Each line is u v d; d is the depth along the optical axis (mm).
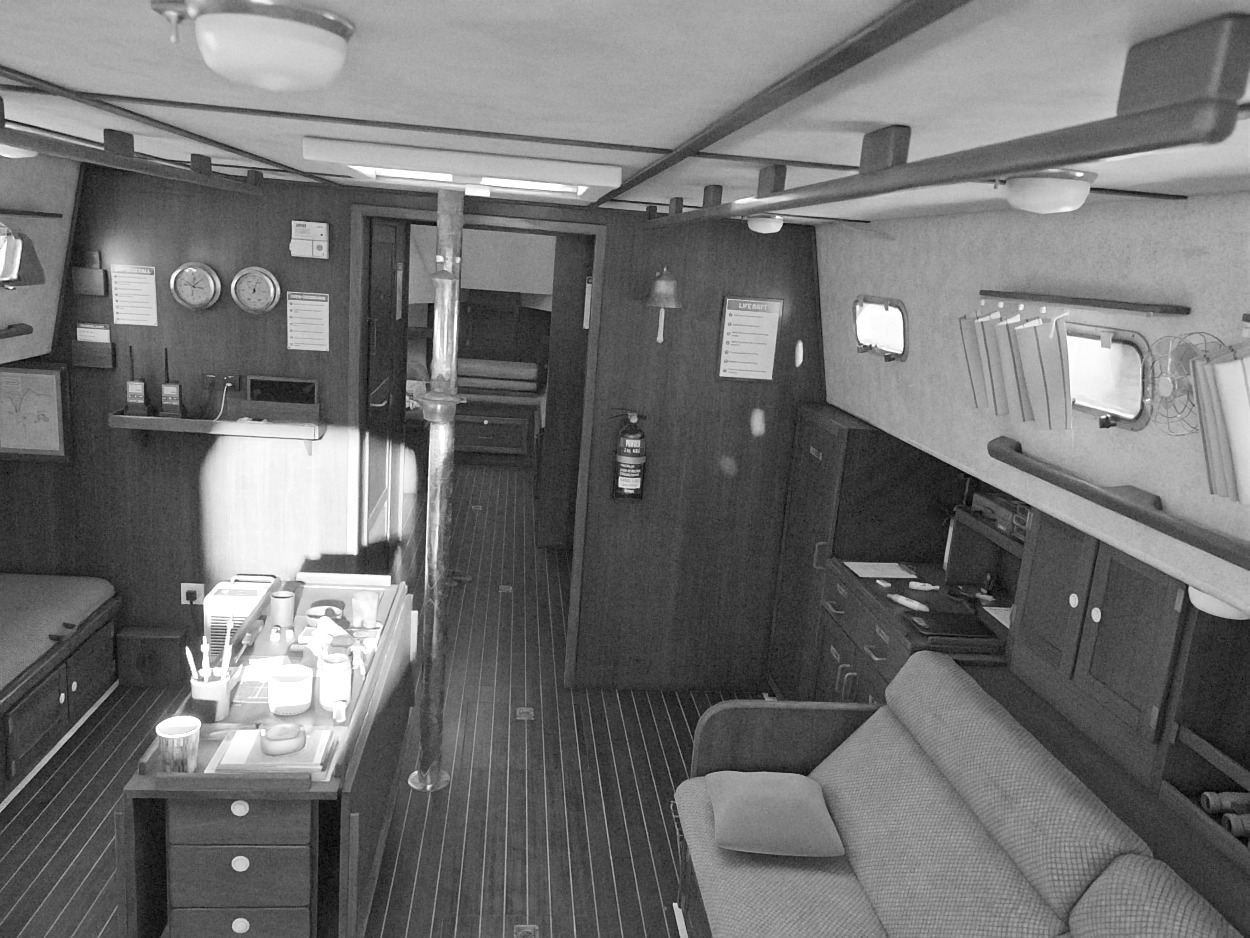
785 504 3905
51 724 3196
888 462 3293
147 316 3487
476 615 4688
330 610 2610
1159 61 633
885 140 1106
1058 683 2378
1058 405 1962
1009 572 3112
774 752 2612
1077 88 826
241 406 3585
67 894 2561
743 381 3770
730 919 2061
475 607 4790
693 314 3689
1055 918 1777
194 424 3420
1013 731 2136
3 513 3596
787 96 929
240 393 3584
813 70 800
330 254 3504
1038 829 1851
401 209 3482
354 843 1886
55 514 3616
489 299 8434
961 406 2592
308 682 2103
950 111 983
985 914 1868
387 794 2518
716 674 4047
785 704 2581
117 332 3490
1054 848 1795
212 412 3589
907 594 3035
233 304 3509
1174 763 1994
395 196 3481
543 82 1001
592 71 919
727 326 3706
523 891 2709
